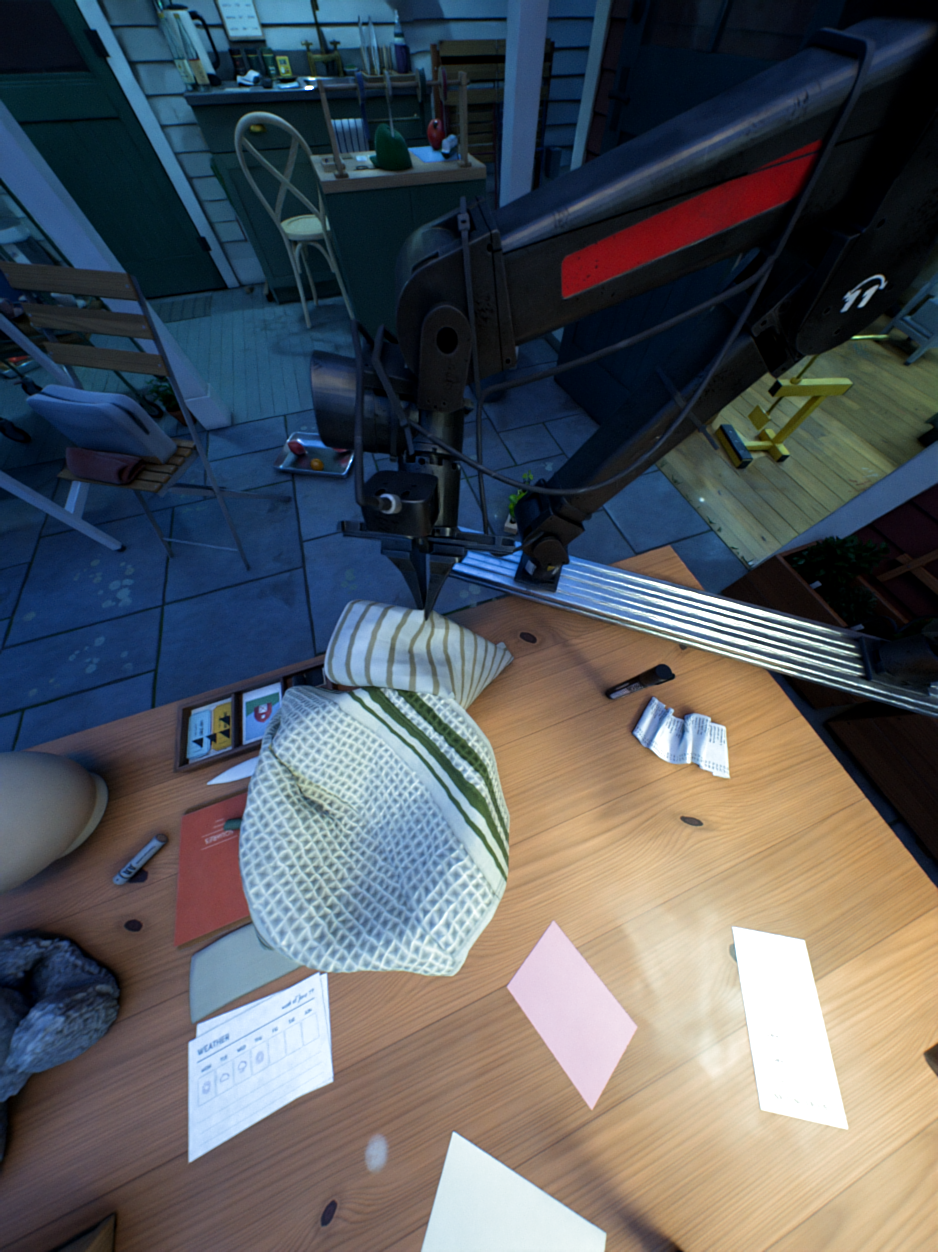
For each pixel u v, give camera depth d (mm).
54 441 1790
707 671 450
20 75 1767
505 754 401
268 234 2230
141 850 344
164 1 1719
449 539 275
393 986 308
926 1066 286
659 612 458
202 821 362
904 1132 270
